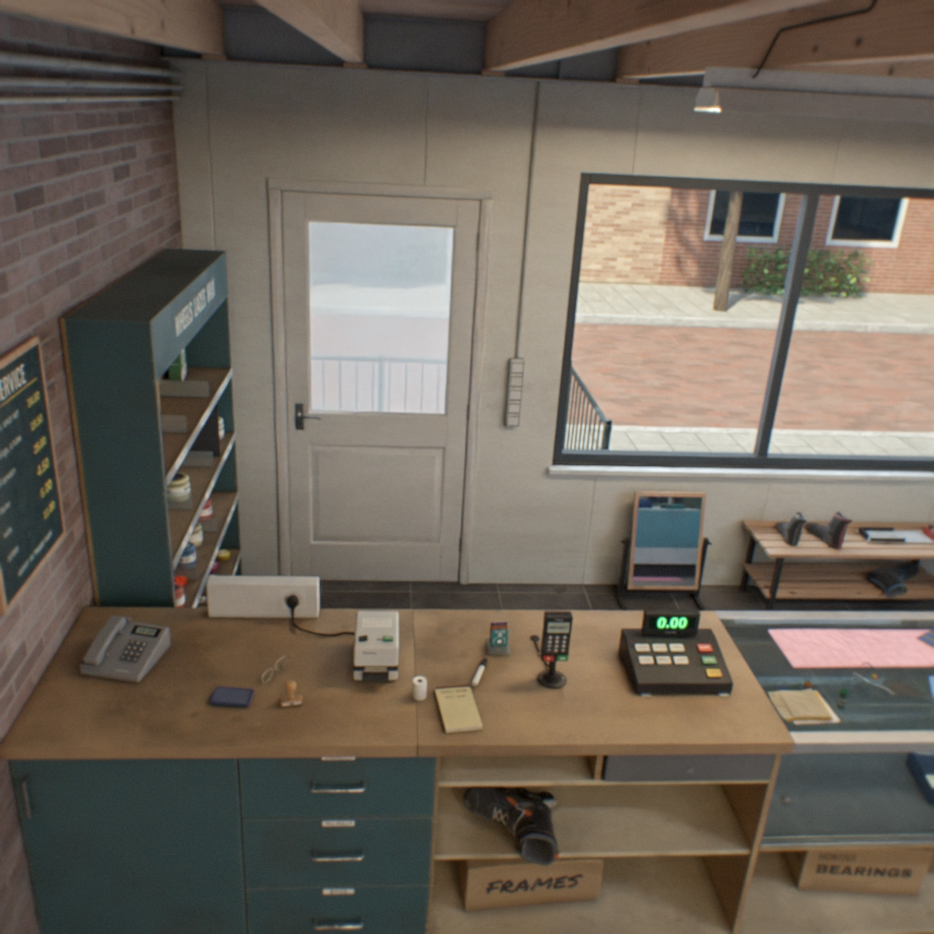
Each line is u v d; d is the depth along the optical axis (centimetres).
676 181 429.1
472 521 488.1
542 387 460.8
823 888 298.6
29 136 242.8
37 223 248.5
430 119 407.2
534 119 408.8
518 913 285.6
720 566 510.1
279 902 261.0
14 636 238.6
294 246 425.2
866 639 297.1
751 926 285.2
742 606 493.6
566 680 267.4
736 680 272.3
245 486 471.1
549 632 260.1
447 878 297.1
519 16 279.8
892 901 296.9
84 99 271.1
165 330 285.7
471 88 403.3
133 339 269.2
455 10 336.8
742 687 269.1
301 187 413.7
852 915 290.9
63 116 266.9
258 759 240.2
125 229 330.5
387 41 384.2
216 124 402.0
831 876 296.3
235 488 428.9
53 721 239.7
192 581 350.5
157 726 239.9
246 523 479.5
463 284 437.6
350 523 484.3
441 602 482.2
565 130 412.9
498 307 443.0
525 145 414.3
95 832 246.2
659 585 485.2
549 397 463.2
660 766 251.3
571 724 249.2
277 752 235.9
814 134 421.1
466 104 405.8
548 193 423.3
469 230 427.7
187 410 350.6
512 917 284.1
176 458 305.2
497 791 273.9
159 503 290.5
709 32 277.6
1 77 213.3
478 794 272.6
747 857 271.9
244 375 447.7
